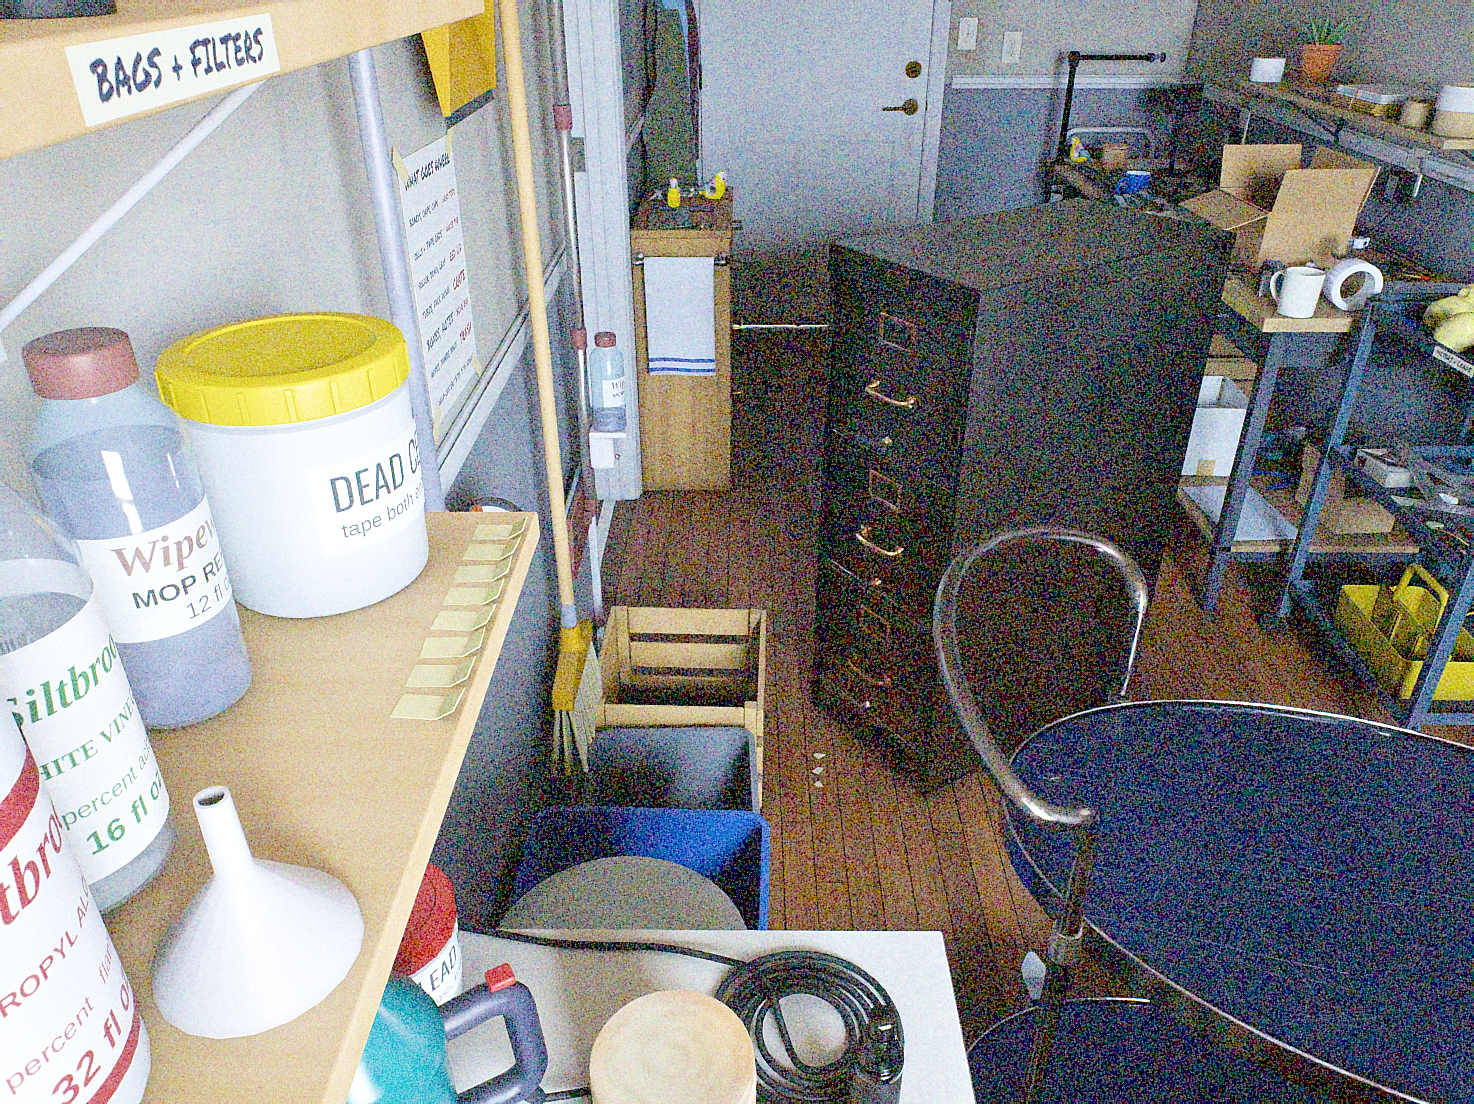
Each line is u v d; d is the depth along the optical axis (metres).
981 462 1.868
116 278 0.584
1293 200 2.614
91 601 0.362
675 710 2.051
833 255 1.961
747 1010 0.790
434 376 1.179
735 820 1.616
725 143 4.468
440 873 0.772
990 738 0.936
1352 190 2.601
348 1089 0.350
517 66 1.355
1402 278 2.650
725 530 3.211
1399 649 2.386
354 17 0.353
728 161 4.503
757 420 3.936
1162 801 1.165
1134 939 1.006
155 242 0.623
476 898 1.376
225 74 0.264
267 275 0.769
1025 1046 1.522
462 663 0.525
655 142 3.585
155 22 0.235
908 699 2.173
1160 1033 1.540
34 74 0.194
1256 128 3.708
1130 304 1.922
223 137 0.703
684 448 3.369
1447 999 0.949
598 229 2.960
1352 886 1.061
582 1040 0.769
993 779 0.919
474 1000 0.637
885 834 2.127
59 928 0.286
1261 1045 0.916
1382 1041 0.913
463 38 1.136
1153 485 2.221
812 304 4.804
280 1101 0.331
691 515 3.295
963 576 1.106
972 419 1.806
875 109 4.397
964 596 2.004
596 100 2.802
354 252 0.940
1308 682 2.556
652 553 3.093
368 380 0.521
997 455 1.885
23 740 0.283
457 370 1.273
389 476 0.551
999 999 1.798
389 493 0.554
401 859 0.417
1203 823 1.137
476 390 1.348
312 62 0.319
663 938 0.847
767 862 1.530
